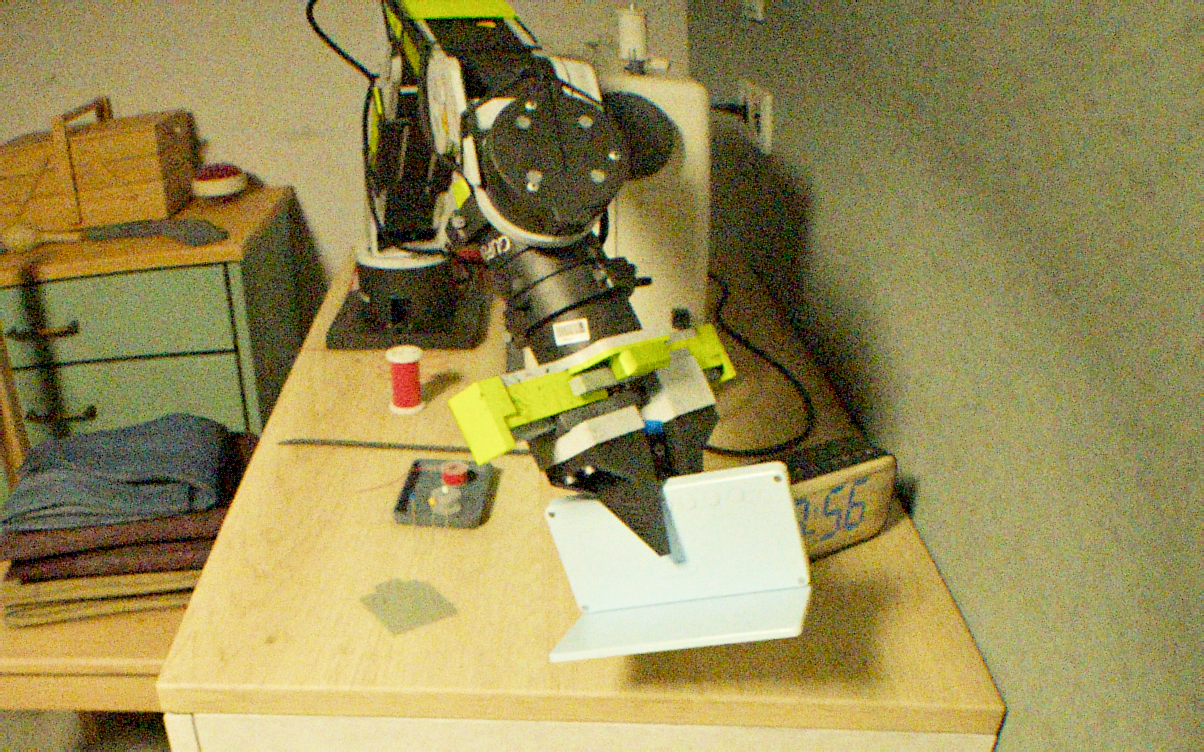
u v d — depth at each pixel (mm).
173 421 1204
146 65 1516
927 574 649
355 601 666
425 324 985
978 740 564
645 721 591
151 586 1174
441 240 936
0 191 1495
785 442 797
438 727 614
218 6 1434
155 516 1139
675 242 746
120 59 1509
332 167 1621
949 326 600
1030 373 488
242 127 1586
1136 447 380
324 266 1746
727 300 1060
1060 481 468
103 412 1546
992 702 551
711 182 1365
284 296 1668
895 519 703
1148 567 381
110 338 1462
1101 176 367
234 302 1424
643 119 662
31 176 1475
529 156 407
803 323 974
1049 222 426
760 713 576
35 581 1210
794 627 454
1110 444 406
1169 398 344
